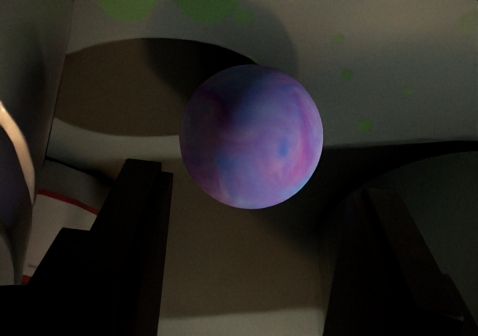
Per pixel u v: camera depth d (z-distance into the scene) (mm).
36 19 146
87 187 221
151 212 96
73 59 194
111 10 181
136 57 193
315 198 239
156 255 99
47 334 69
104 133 215
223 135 172
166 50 192
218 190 180
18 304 75
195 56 193
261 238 256
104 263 79
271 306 291
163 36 188
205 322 300
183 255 263
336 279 116
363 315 93
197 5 180
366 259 96
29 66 139
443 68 197
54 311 75
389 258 92
